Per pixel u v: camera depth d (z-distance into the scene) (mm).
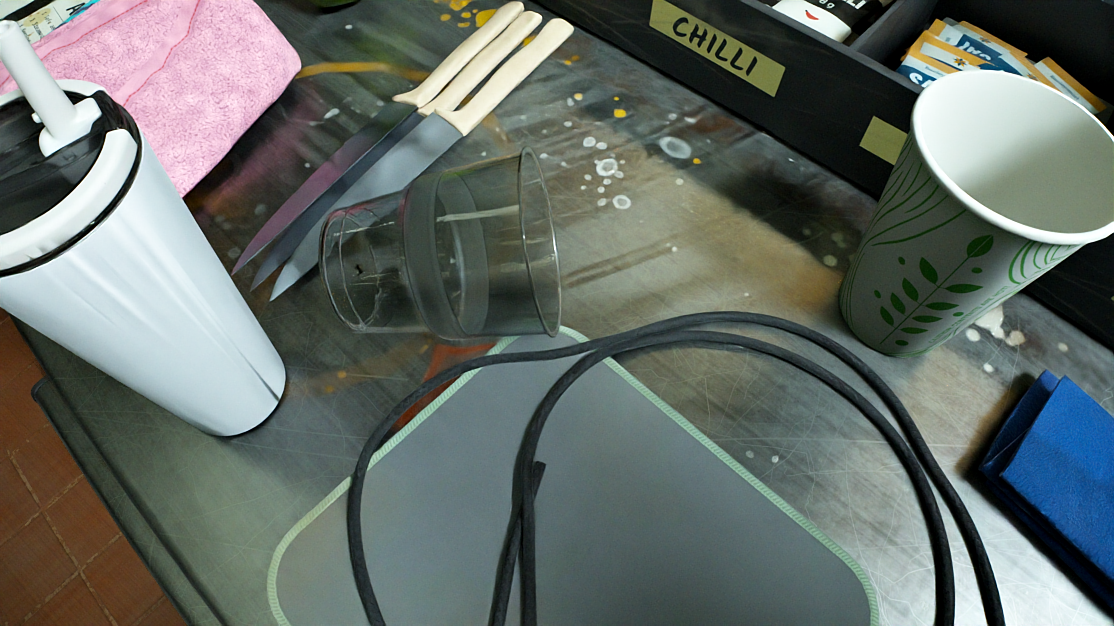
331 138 369
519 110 377
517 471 268
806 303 310
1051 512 239
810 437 277
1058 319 304
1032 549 251
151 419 285
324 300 315
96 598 1080
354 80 393
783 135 356
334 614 241
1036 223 249
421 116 370
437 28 416
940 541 250
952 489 260
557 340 297
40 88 151
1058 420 254
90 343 190
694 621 238
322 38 414
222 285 226
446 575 248
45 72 151
